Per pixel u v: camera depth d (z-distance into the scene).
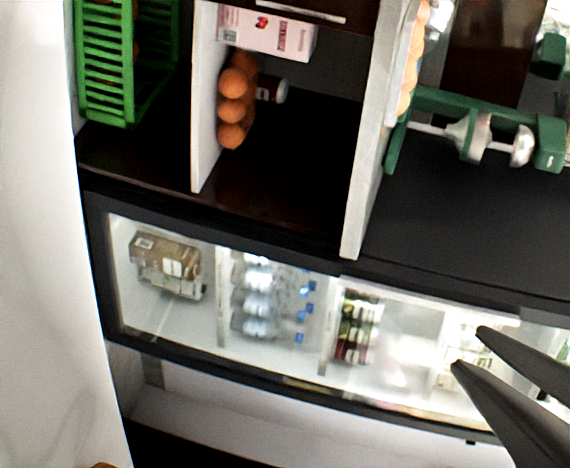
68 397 0.210
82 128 1.899
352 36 2.121
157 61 2.061
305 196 1.879
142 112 1.902
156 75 2.043
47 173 0.177
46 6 0.159
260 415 3.212
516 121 1.975
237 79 1.743
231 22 1.643
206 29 1.594
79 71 1.776
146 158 1.865
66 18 1.677
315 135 2.075
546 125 1.958
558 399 0.146
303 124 2.103
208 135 1.795
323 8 1.462
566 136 1.936
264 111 2.114
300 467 3.079
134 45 1.965
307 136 2.065
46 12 0.160
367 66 2.166
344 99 2.231
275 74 2.219
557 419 0.168
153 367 3.140
